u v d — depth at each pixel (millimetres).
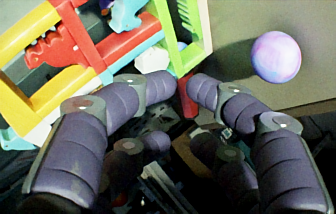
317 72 163
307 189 69
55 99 187
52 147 80
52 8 143
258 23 187
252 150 117
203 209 1941
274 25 173
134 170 155
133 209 3248
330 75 153
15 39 137
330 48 139
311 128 1536
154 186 1505
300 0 136
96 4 499
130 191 3424
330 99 168
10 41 137
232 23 216
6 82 155
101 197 123
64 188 65
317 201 64
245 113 124
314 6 129
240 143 1328
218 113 147
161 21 207
